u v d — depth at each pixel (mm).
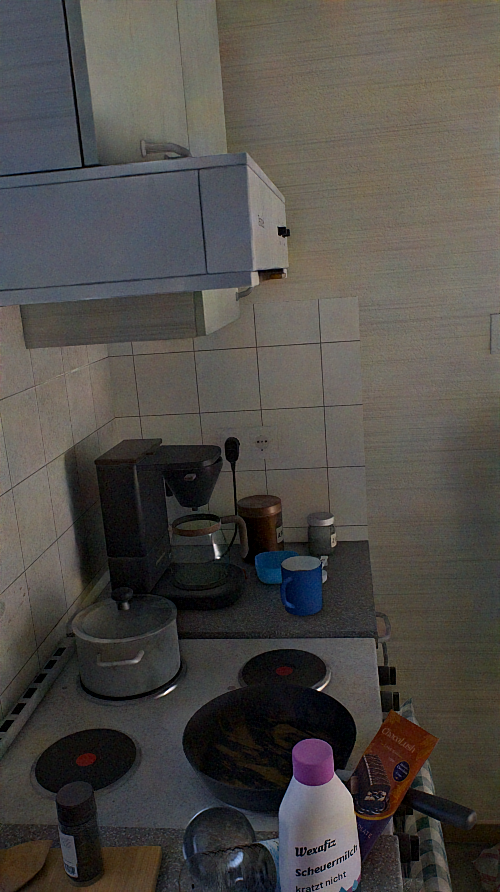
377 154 1600
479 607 1816
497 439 1713
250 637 1398
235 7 1567
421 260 1640
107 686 1210
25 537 1284
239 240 739
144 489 1482
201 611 1495
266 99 1602
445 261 1634
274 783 974
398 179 1607
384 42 1547
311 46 1566
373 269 1658
